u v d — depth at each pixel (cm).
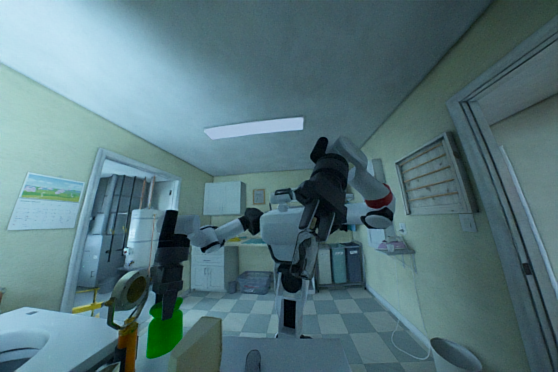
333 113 137.1
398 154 132.9
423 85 97.9
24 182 75.6
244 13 62.0
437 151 92.5
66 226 92.2
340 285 204.5
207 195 275.3
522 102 117.5
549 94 107.8
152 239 254.8
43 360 28.0
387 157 150.4
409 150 118.6
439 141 90.4
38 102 81.7
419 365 88.2
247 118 139.7
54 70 75.9
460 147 78.2
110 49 69.9
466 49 69.2
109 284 203.8
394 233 143.9
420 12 61.8
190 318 152.1
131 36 65.7
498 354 61.2
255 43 75.2
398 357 96.0
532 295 51.5
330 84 104.2
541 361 47.9
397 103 122.6
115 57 74.0
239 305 180.5
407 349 101.3
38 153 81.5
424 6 59.6
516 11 50.5
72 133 97.9
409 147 118.3
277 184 299.2
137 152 149.6
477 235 71.6
